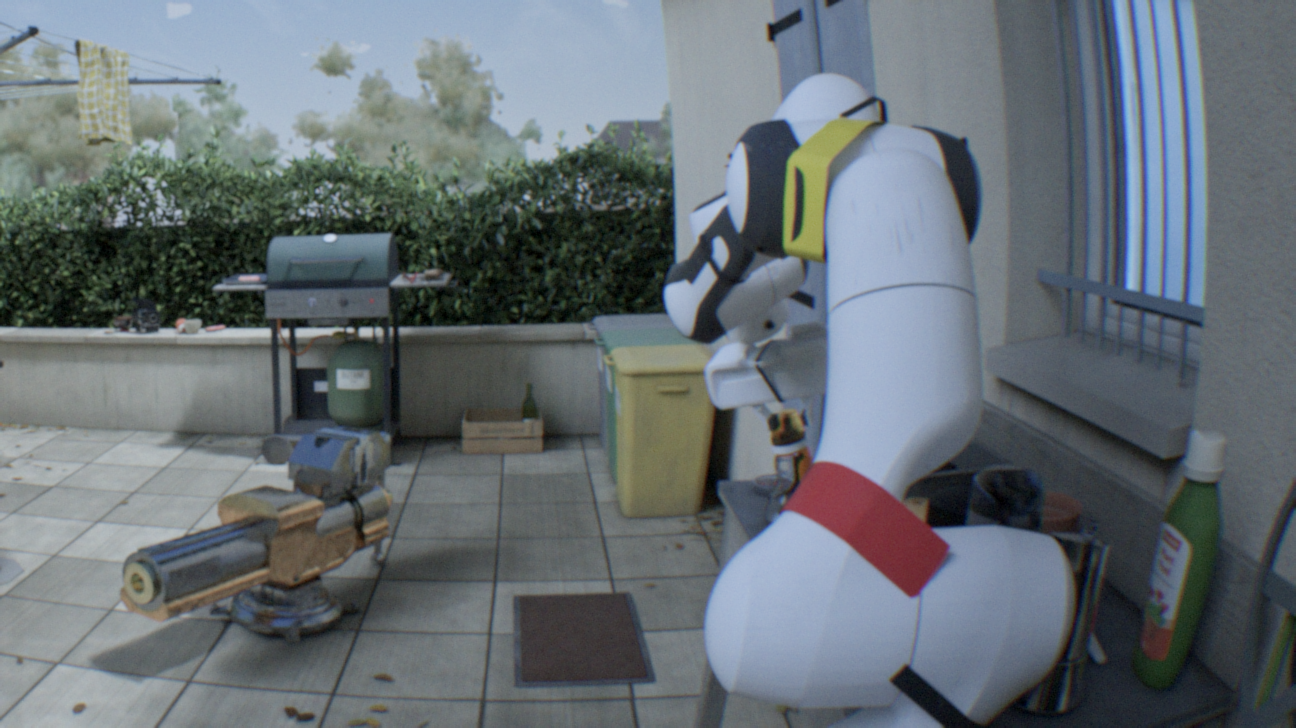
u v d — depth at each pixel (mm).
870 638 392
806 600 422
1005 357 1140
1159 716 446
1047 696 549
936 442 417
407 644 2649
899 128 569
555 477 4051
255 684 2489
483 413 4812
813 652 409
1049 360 1046
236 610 2848
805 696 416
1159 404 729
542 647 2490
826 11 2103
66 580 3319
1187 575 475
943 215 457
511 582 3003
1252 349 525
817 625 411
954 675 362
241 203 5719
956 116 1382
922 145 548
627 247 4972
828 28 2104
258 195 5627
